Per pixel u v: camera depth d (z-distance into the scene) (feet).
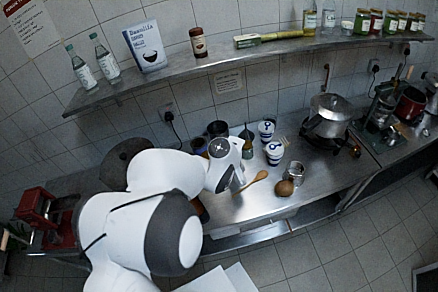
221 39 2.741
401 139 2.942
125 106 3.223
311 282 3.771
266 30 2.737
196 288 2.145
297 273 4.006
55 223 2.699
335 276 3.699
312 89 3.760
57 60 2.335
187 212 0.758
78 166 3.984
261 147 3.580
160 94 3.217
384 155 2.870
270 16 2.577
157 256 0.622
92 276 0.669
